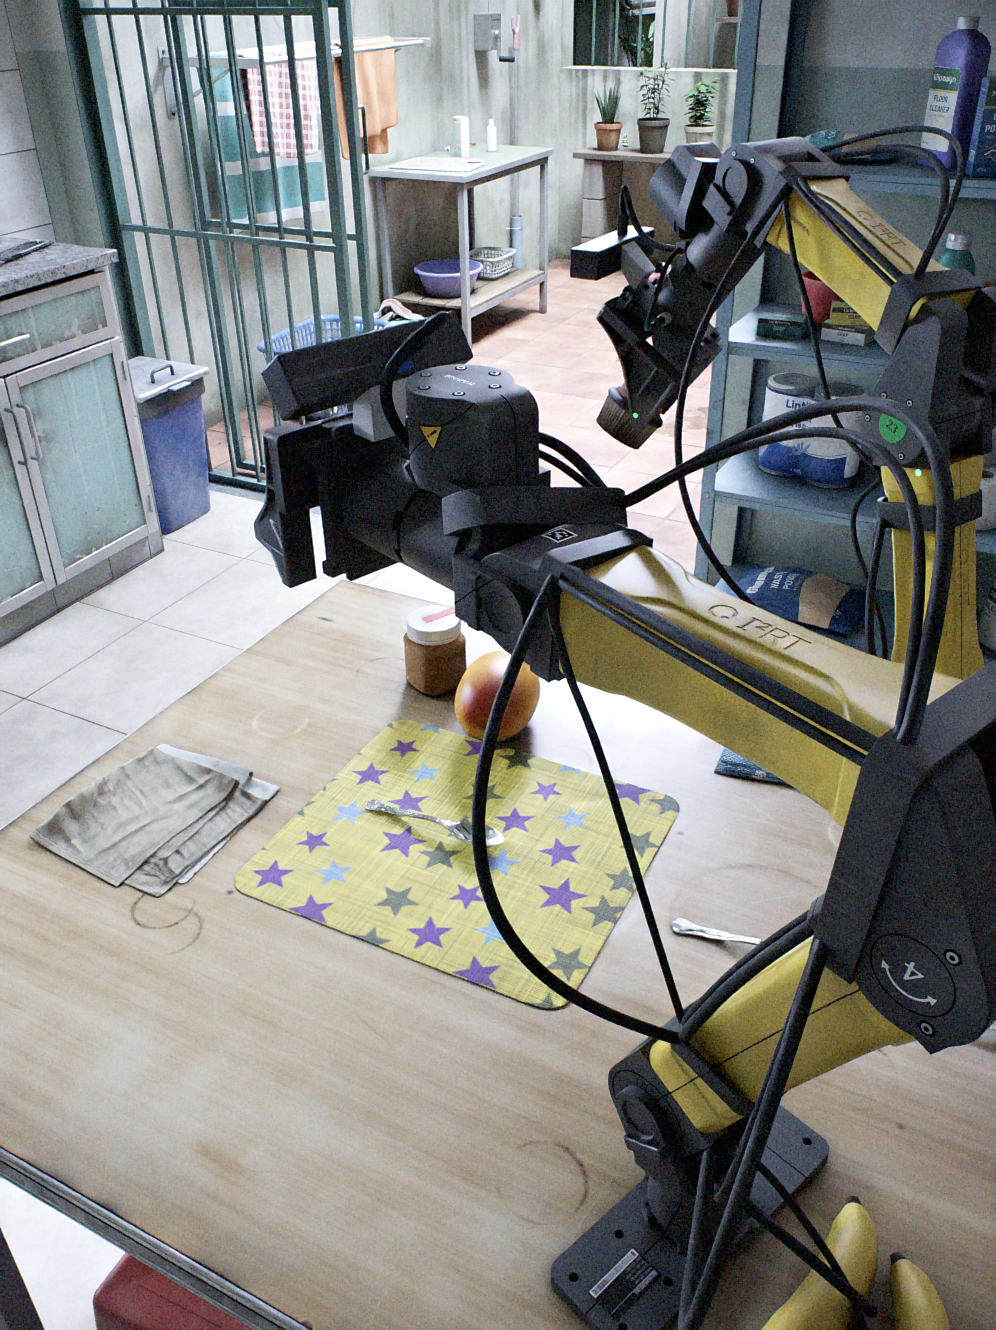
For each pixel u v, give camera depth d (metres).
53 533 2.838
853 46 2.190
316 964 0.901
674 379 1.046
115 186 3.292
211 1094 0.799
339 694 1.234
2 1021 0.858
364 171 3.027
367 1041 0.836
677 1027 0.599
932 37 2.122
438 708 1.207
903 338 0.835
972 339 0.859
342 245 3.011
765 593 2.575
